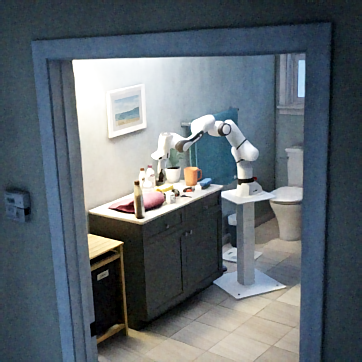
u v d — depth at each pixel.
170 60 4.929
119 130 4.595
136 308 4.402
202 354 4.080
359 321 1.583
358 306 1.575
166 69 4.909
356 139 1.471
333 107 1.490
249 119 5.915
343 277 1.583
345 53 1.438
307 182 1.576
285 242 5.822
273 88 6.155
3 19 2.262
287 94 6.122
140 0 1.809
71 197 2.325
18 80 2.291
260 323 4.403
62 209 2.302
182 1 1.710
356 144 1.474
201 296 4.898
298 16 1.493
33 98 2.257
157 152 4.428
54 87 2.186
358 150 1.474
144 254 4.220
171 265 4.479
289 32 1.503
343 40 1.433
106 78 4.438
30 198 2.422
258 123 6.046
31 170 2.373
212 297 4.864
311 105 1.517
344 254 1.566
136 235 4.217
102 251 4.081
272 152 6.329
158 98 4.890
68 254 2.358
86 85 4.306
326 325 1.653
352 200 1.515
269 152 6.284
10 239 2.590
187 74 5.115
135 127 4.715
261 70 5.943
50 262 2.436
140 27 1.834
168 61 4.913
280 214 5.731
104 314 4.250
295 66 6.070
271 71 6.080
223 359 4.000
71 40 2.025
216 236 4.857
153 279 4.348
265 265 5.359
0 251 2.666
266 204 6.397
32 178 2.381
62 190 2.286
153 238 4.267
